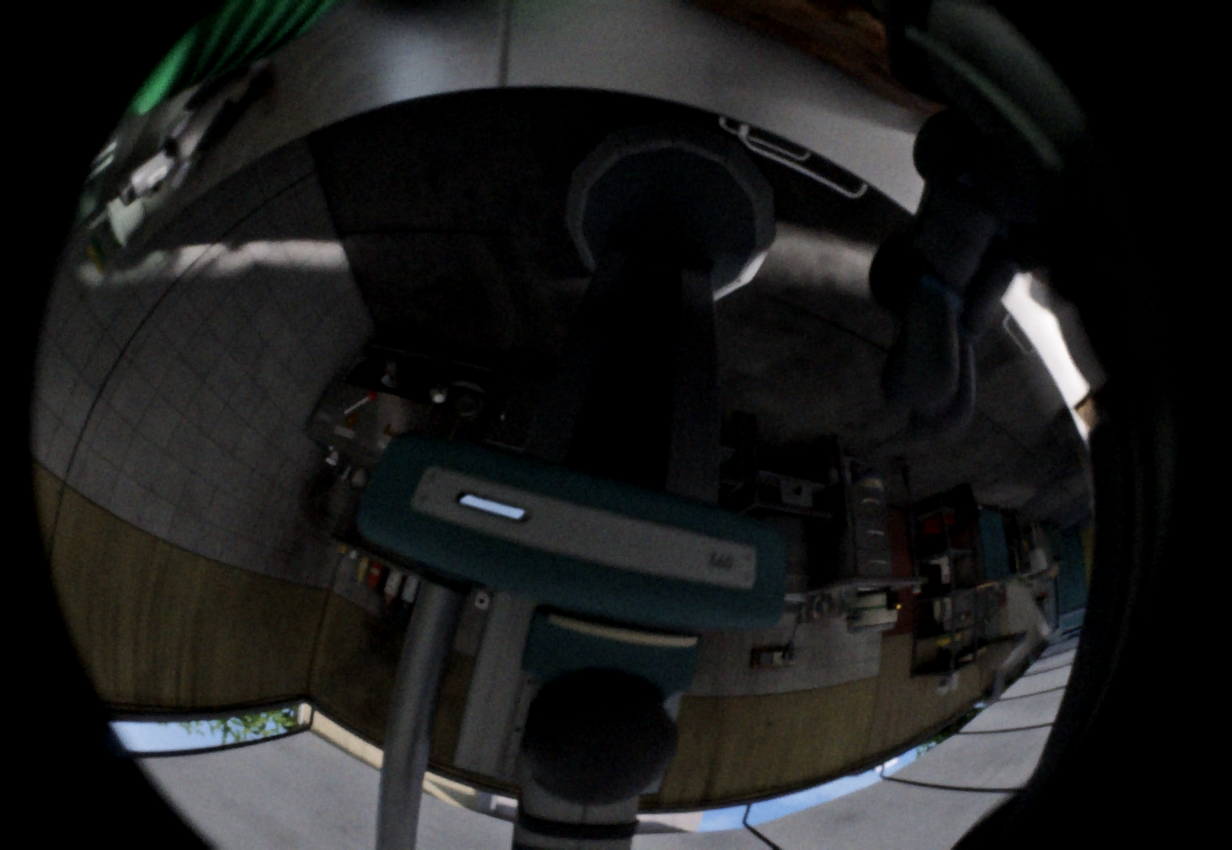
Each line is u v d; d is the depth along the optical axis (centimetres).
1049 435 83.4
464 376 151.4
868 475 166.3
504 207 91.6
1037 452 100.5
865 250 74.2
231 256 50.6
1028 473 121.6
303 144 55.6
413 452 17.7
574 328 51.2
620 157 54.9
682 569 16.2
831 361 117.6
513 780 19.8
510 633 28.9
